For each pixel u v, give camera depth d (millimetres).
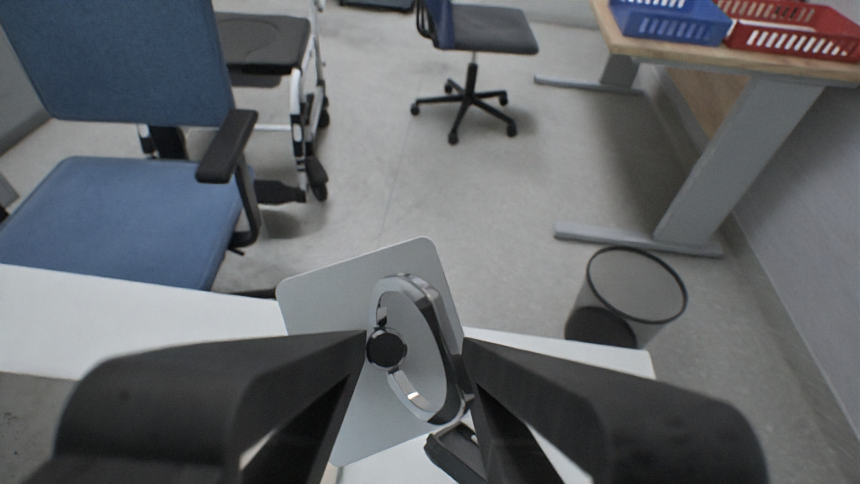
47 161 1772
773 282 1446
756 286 1521
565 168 1994
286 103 2210
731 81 1529
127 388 51
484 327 1374
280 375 62
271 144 1961
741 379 1312
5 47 1694
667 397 59
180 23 893
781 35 1115
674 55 1127
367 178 1843
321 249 1550
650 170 2032
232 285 1416
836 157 1276
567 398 62
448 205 1761
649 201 1871
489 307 1428
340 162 1906
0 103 1703
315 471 88
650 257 1240
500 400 91
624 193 1898
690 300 1509
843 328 1186
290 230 1603
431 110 2264
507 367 87
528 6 3155
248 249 1526
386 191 1793
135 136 1930
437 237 1632
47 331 461
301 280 129
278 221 1631
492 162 1986
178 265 871
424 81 2479
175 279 852
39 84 965
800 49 1134
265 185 1533
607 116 2352
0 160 1756
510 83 2538
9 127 1749
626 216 1793
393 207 1729
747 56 1129
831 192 1278
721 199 1472
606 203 1841
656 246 1642
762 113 1249
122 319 477
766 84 1192
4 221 934
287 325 128
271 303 505
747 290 1552
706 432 53
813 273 1303
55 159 1784
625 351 494
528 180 1913
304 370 73
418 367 132
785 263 1412
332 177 1831
